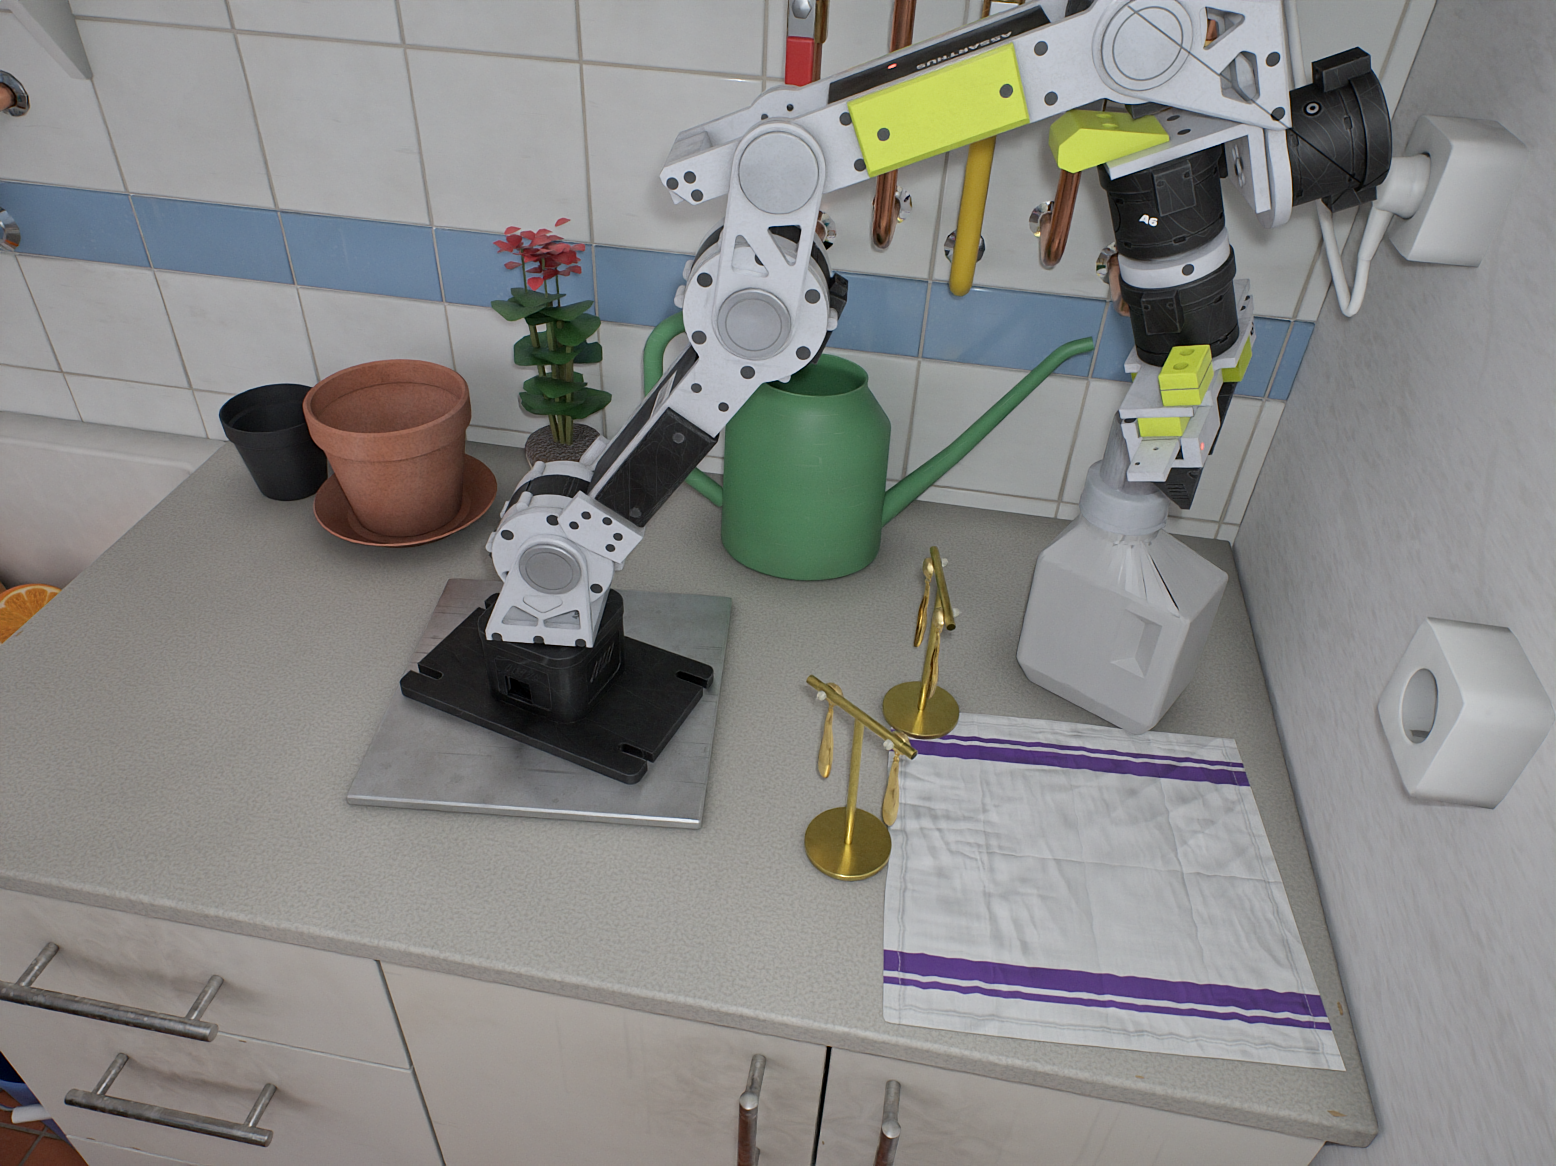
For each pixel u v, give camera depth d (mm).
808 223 578
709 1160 812
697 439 666
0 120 1020
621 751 790
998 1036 651
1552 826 509
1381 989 648
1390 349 764
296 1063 836
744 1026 665
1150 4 501
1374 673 717
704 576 985
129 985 806
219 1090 893
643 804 765
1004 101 536
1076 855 756
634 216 968
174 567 966
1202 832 777
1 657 869
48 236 1088
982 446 1046
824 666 898
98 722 819
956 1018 658
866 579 991
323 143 978
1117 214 592
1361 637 745
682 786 780
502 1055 769
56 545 1277
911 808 783
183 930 741
